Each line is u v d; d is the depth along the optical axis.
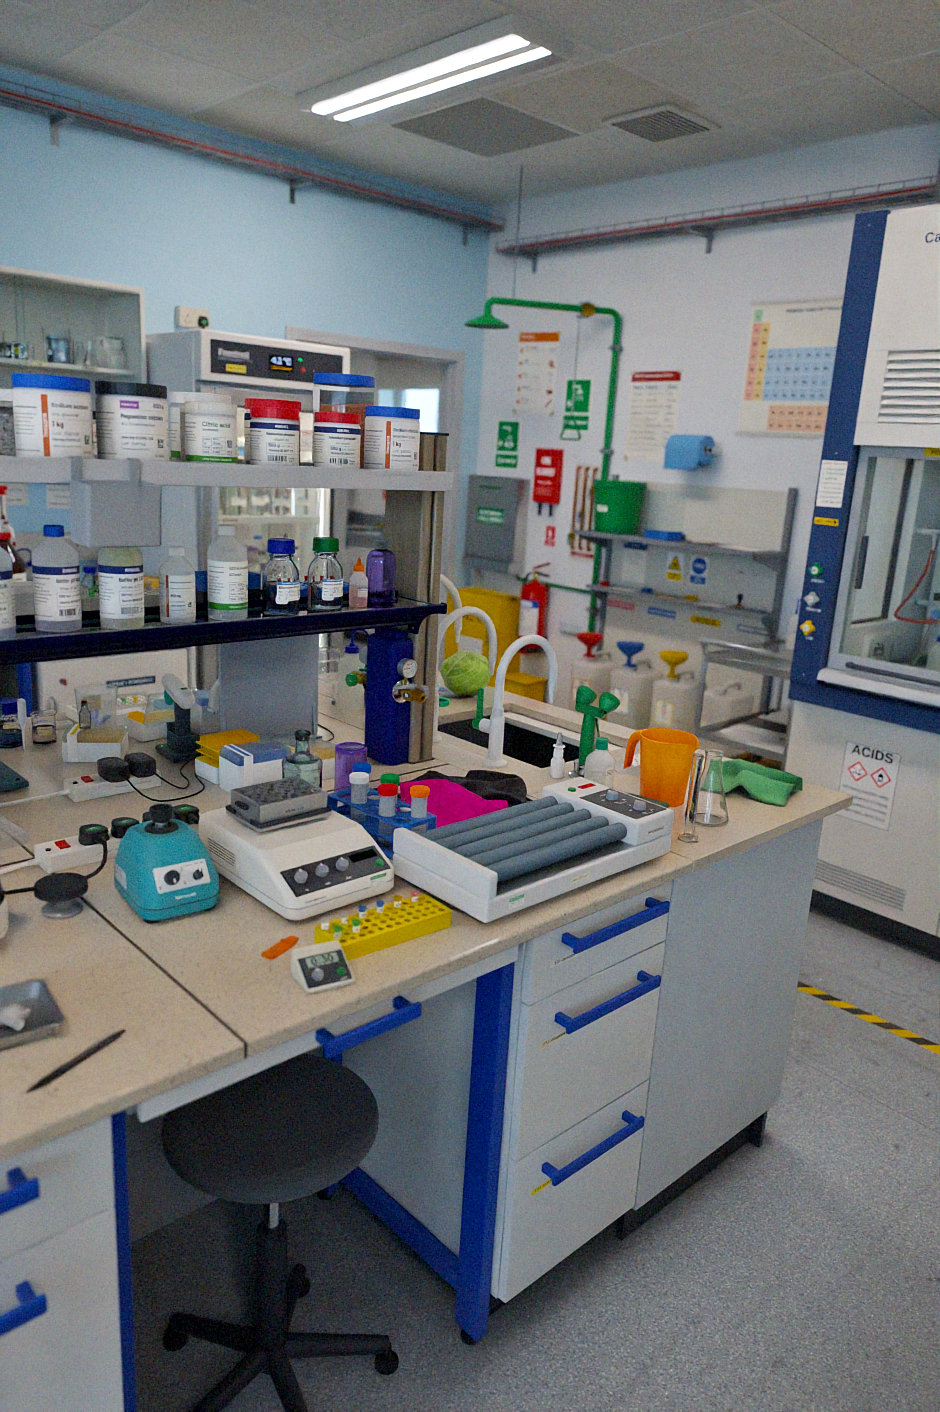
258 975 1.343
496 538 5.624
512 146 4.351
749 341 4.435
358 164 4.791
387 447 1.967
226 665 2.220
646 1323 1.904
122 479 1.569
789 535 4.396
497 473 5.694
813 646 3.460
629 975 1.828
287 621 1.840
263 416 1.773
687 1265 2.047
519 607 5.652
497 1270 1.793
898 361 3.137
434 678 2.257
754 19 2.982
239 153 4.429
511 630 5.649
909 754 3.325
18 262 3.922
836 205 3.921
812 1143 2.439
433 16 3.091
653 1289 1.983
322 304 4.881
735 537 4.602
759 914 2.133
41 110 3.831
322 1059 1.737
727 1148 2.359
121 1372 1.228
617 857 1.698
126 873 1.496
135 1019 1.227
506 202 5.342
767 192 4.281
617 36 3.160
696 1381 1.790
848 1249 2.114
